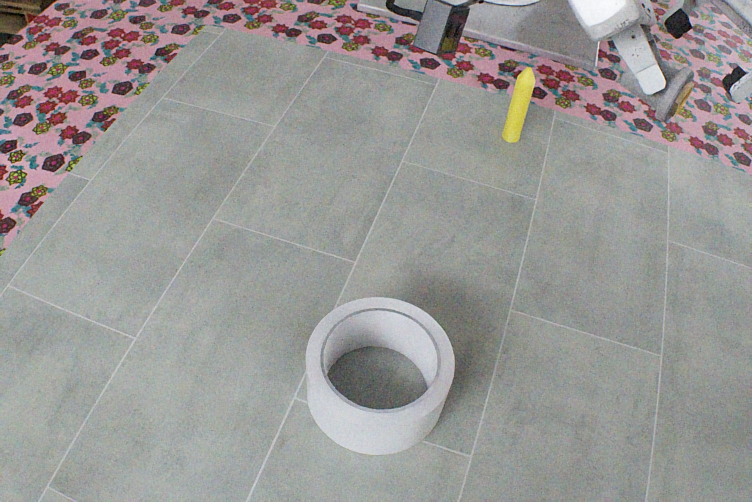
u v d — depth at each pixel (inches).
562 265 22.21
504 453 17.79
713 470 17.52
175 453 17.22
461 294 21.20
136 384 18.45
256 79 27.77
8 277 20.49
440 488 17.07
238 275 21.16
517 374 19.43
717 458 17.77
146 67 28.22
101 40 29.56
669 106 16.94
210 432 17.70
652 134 27.38
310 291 20.94
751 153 27.26
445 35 19.57
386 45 30.13
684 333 20.65
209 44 29.36
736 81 15.92
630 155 26.18
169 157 24.45
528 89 23.99
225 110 26.35
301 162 24.63
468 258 22.16
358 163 24.77
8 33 92.64
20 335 19.13
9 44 29.35
